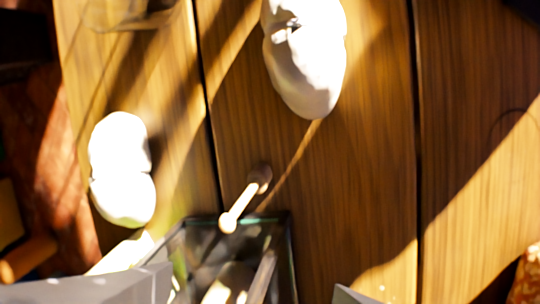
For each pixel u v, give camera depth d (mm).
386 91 275
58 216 1471
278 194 320
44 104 1340
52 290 52
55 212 1471
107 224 387
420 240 299
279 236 270
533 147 249
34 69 1305
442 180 278
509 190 263
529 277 242
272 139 309
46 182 1443
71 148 1348
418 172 295
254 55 296
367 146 289
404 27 259
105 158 287
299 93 229
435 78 261
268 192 322
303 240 325
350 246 314
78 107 360
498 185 265
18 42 1072
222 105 314
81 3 329
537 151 249
